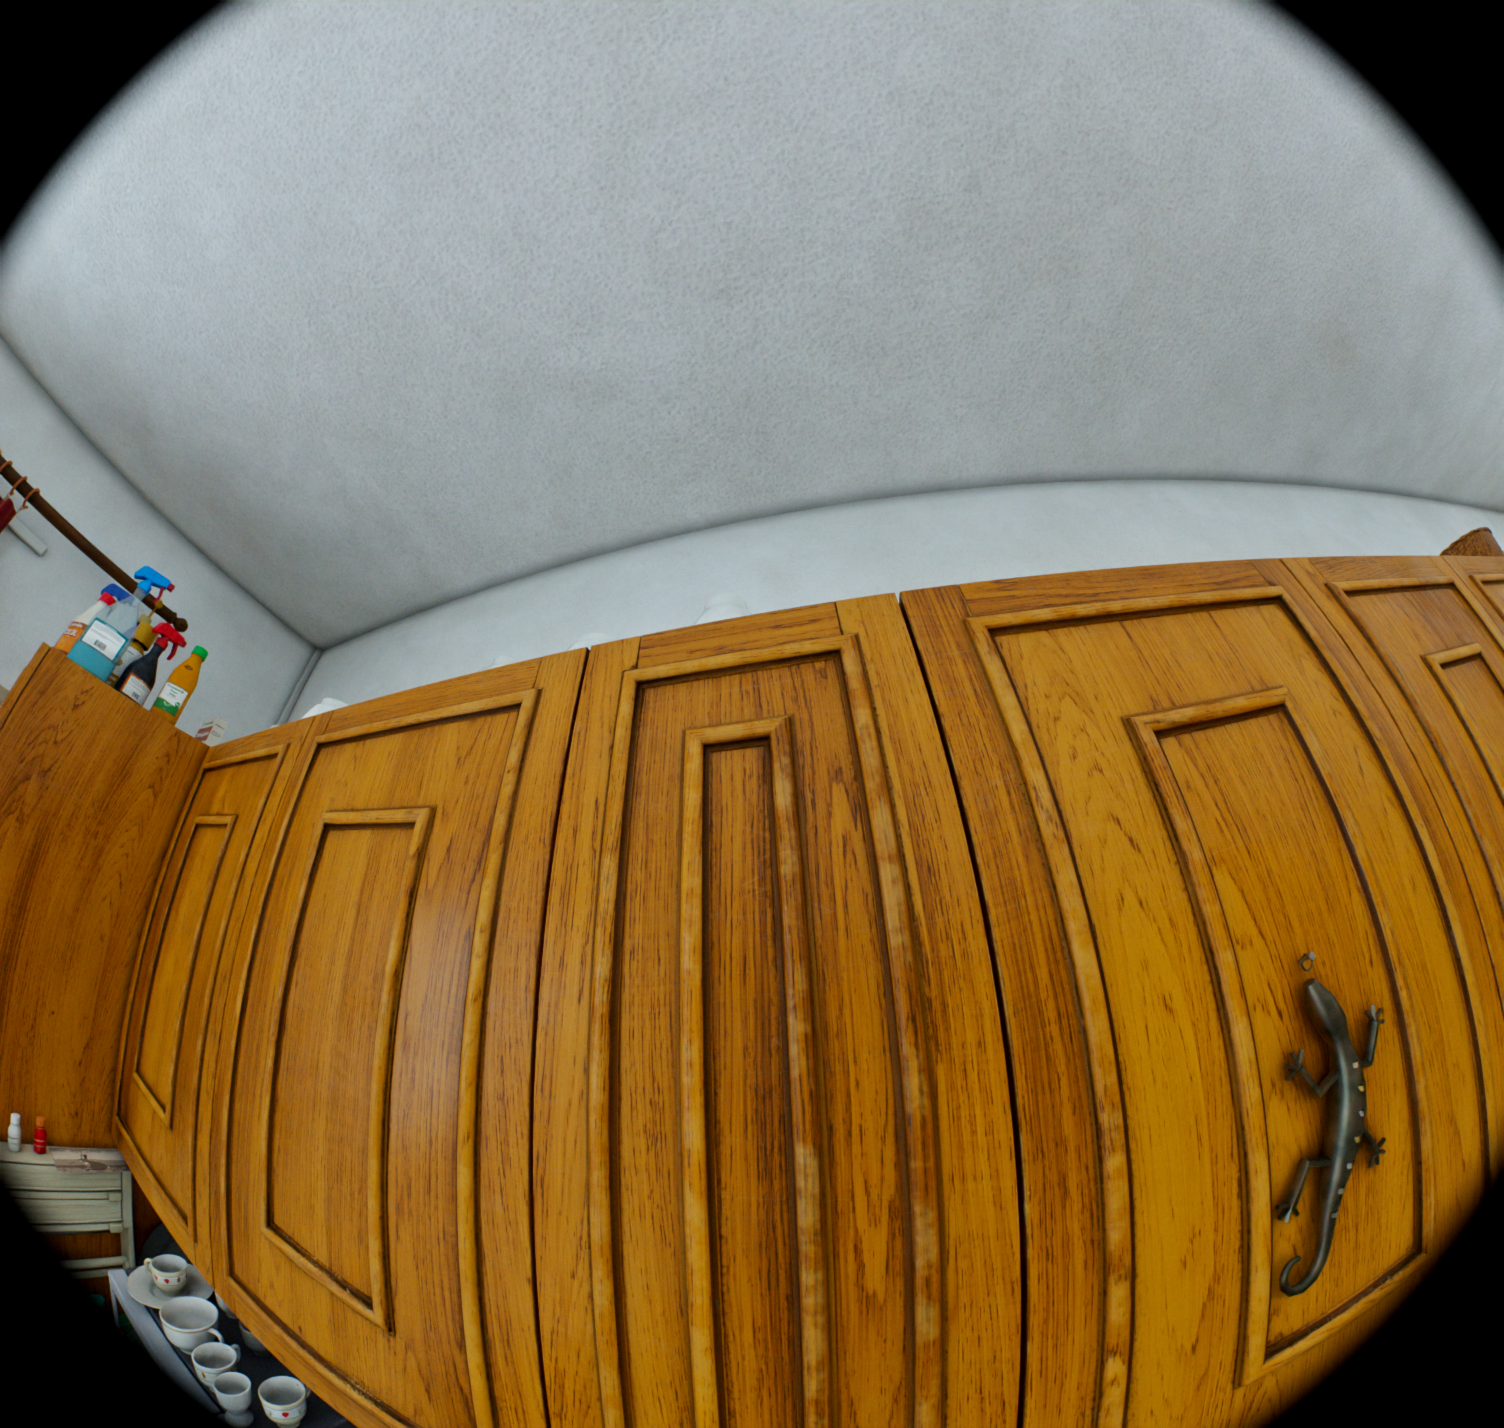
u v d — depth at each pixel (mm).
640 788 364
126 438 502
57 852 282
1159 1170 138
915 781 316
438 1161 218
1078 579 379
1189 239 410
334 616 1254
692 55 289
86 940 296
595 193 470
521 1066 257
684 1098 228
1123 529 845
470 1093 243
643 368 763
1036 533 888
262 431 670
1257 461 788
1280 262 356
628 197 483
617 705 415
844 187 479
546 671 464
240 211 277
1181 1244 104
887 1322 130
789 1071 230
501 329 650
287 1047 279
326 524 946
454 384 724
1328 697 245
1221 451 797
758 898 298
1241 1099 139
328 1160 214
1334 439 638
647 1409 102
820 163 446
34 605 367
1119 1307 92
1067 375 731
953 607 392
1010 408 820
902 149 413
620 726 392
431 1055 268
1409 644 227
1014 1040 212
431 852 374
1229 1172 118
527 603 1142
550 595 1134
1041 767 292
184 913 410
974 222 504
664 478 993
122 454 527
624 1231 186
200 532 833
